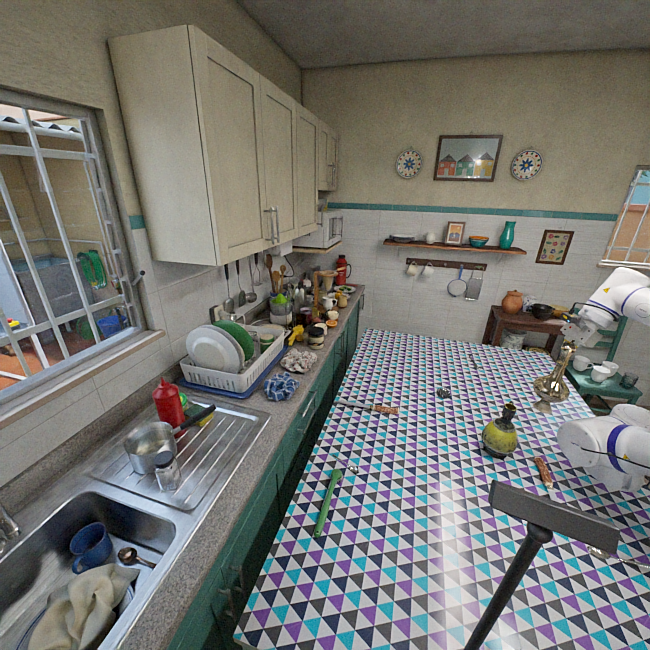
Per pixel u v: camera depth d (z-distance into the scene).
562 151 2.011
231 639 0.964
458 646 0.687
